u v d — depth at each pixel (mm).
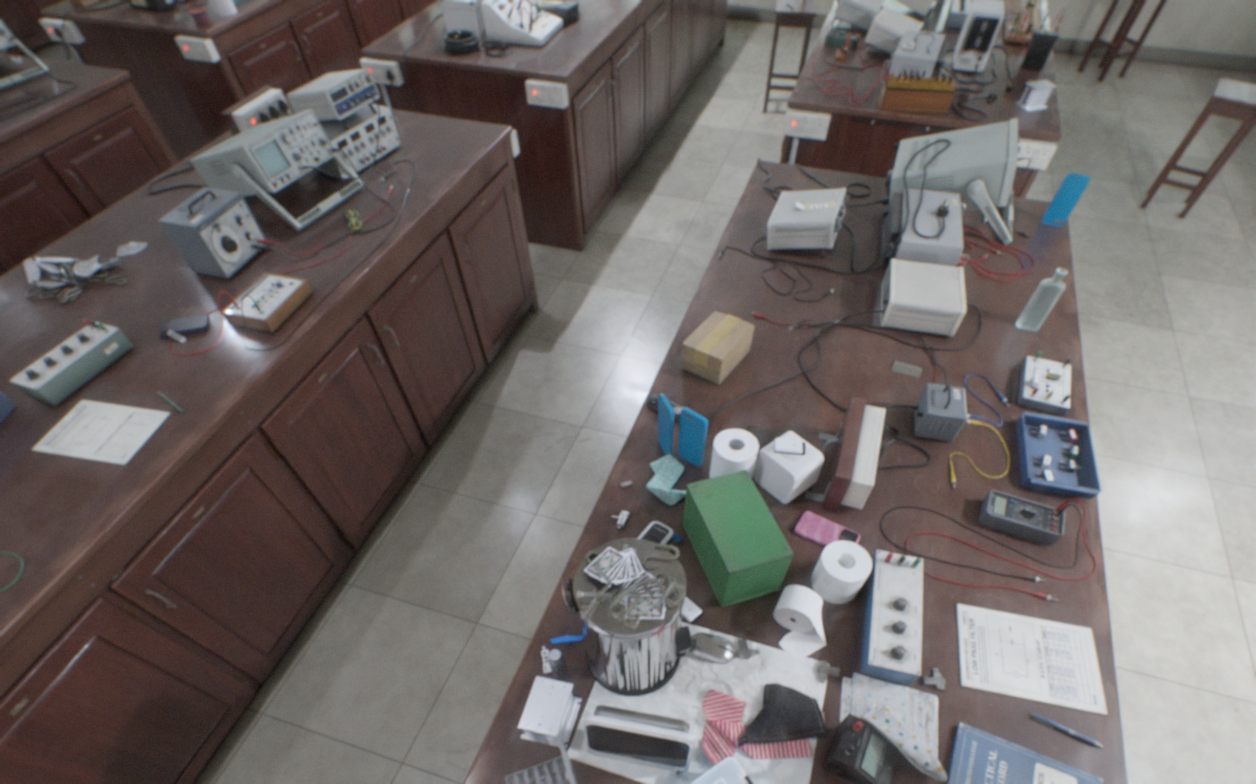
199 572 1719
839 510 1459
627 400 2972
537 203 3519
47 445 1584
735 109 4796
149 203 2269
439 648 2246
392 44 3149
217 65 3411
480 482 2687
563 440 2826
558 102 2986
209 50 3306
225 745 2052
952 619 1296
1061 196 2080
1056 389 1642
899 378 1717
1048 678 1219
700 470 1531
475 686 2164
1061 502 1470
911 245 1859
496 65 2988
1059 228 2147
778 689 1184
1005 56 3025
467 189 2464
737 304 1911
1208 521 2553
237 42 3447
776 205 2054
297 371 1880
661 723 1029
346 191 2275
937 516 1448
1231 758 2015
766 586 1297
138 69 3584
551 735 1083
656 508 1465
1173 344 3189
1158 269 3565
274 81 3704
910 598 1247
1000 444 1576
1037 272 2000
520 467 2735
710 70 5229
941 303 1743
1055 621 1290
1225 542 2493
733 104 4847
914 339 1812
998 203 2008
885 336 1820
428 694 2149
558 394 2998
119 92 2974
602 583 1009
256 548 1894
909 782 1112
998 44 3114
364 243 2113
